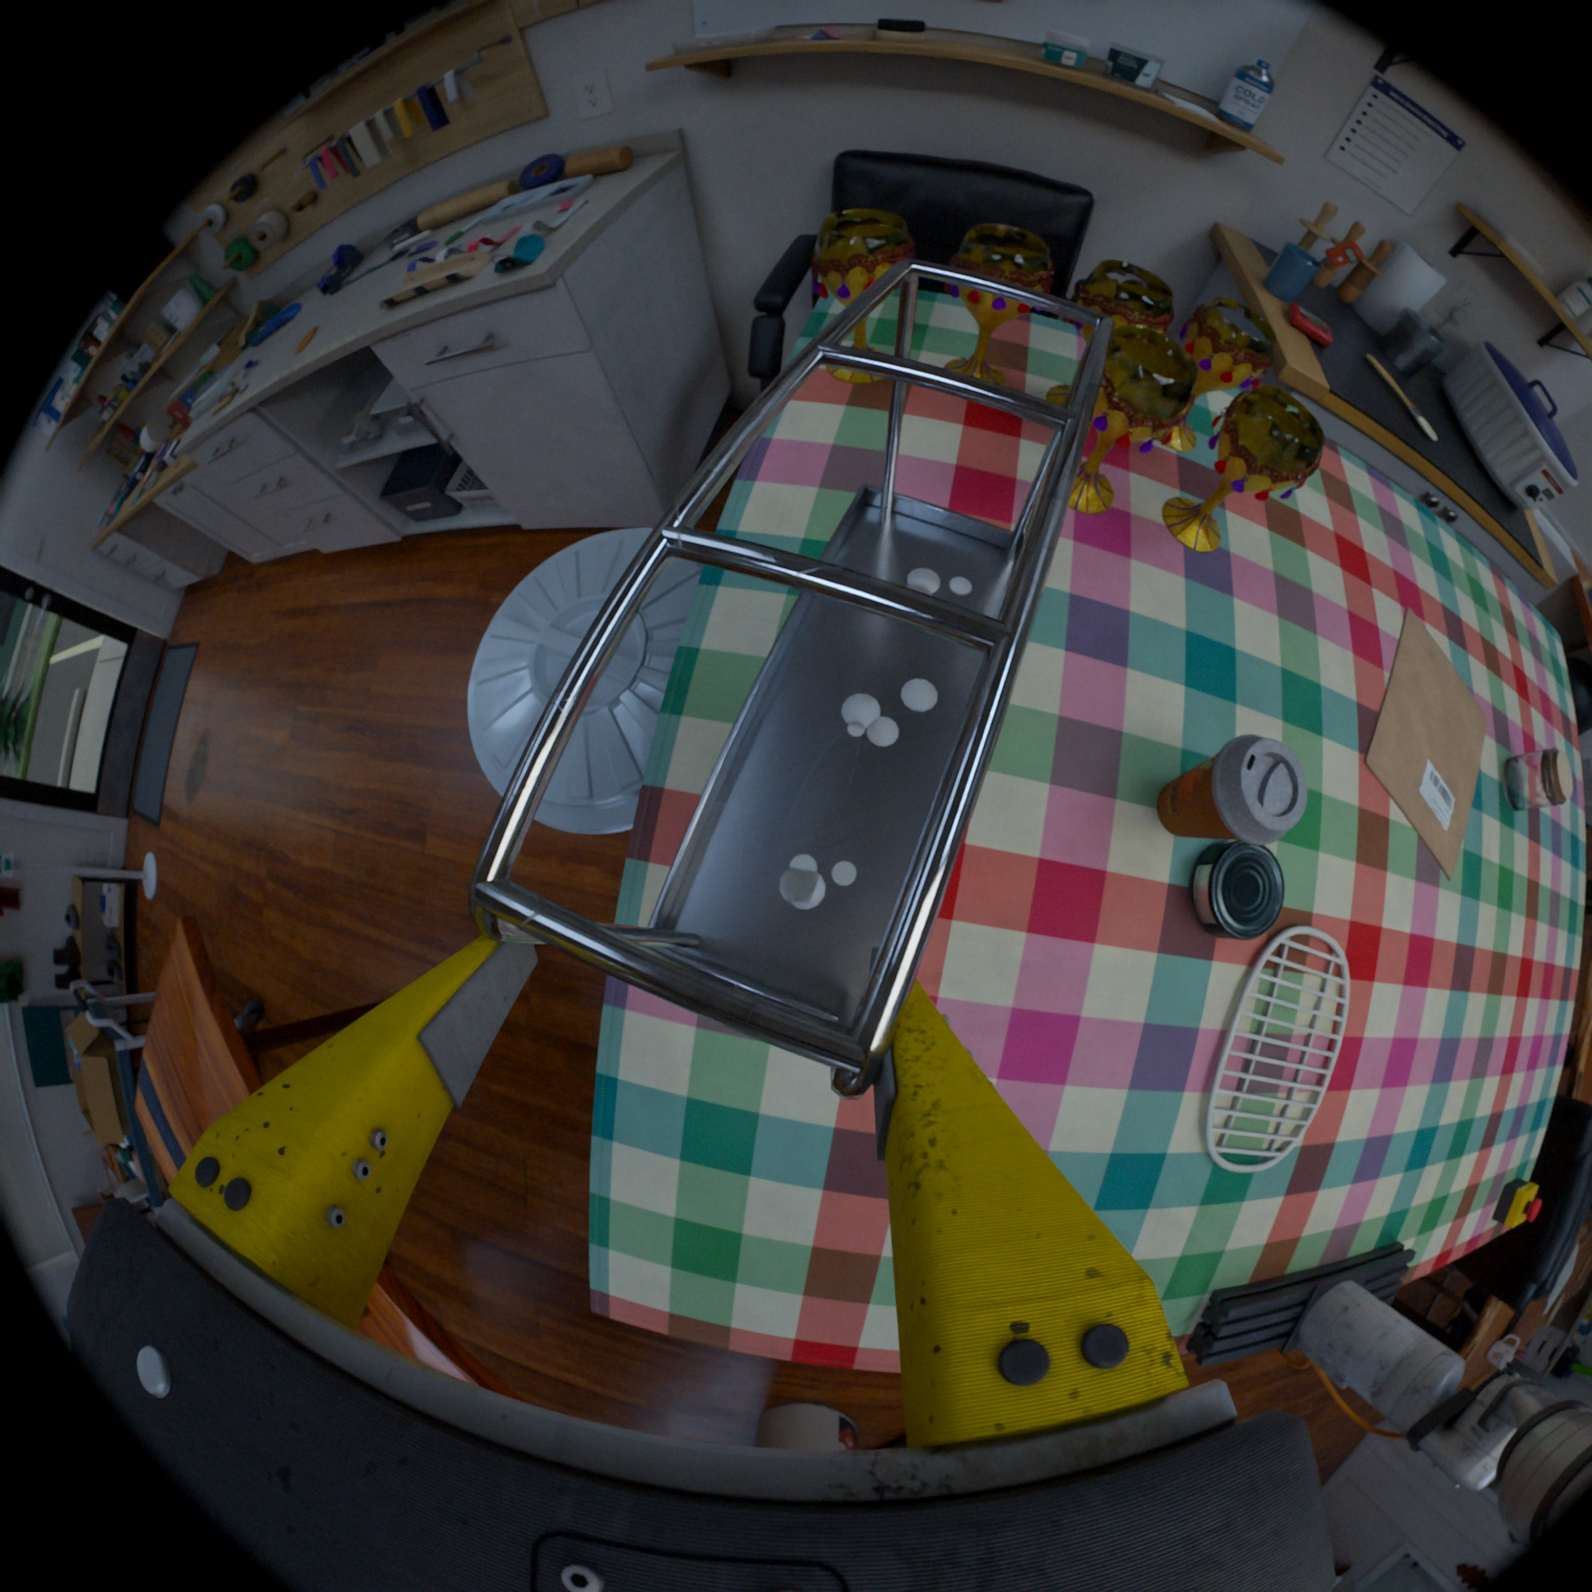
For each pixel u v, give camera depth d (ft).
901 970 0.235
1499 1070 1.442
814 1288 1.274
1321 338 1.496
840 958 0.661
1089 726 1.421
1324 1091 1.347
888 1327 1.273
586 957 0.229
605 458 3.089
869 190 1.827
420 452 3.536
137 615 2.978
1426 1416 0.473
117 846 3.386
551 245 1.429
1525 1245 1.511
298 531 3.278
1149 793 1.417
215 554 3.797
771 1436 3.379
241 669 3.998
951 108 1.290
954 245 2.166
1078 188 1.634
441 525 3.877
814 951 0.660
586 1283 3.830
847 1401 3.853
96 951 2.790
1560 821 1.567
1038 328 1.544
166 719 3.811
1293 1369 4.041
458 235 1.418
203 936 3.726
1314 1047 1.395
